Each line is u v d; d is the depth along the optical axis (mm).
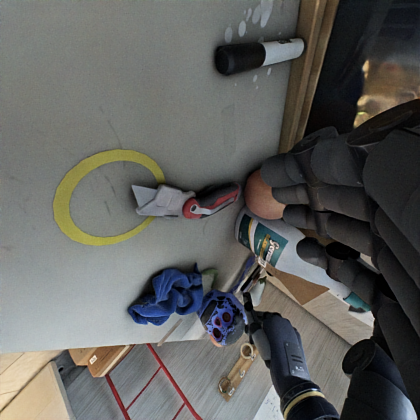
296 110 262
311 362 1447
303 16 190
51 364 1366
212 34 134
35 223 110
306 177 55
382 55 199
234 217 338
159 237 204
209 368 1516
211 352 1574
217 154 208
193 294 286
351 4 190
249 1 143
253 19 154
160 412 1411
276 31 182
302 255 101
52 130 95
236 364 1491
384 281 69
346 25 202
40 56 81
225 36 143
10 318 126
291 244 290
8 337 132
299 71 226
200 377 1493
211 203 211
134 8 96
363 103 238
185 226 232
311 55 216
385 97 220
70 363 1575
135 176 144
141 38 104
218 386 1447
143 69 112
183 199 181
